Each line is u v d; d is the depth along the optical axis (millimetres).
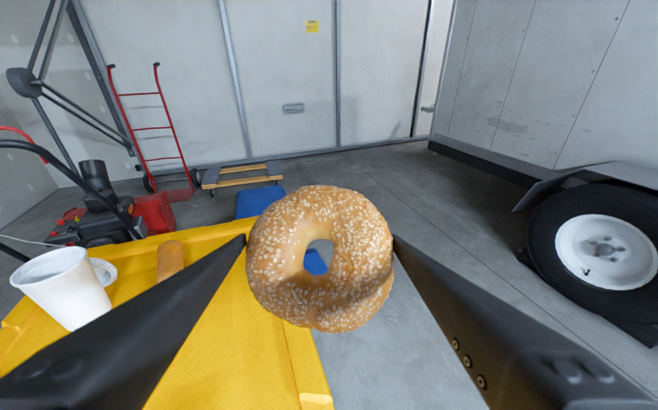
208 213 2147
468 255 1564
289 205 148
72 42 2263
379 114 3470
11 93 2299
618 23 1069
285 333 402
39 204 2427
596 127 1196
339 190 151
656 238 933
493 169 1742
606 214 1061
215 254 115
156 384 69
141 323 66
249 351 393
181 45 2491
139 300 76
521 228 1787
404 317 1203
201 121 2857
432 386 944
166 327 73
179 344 80
